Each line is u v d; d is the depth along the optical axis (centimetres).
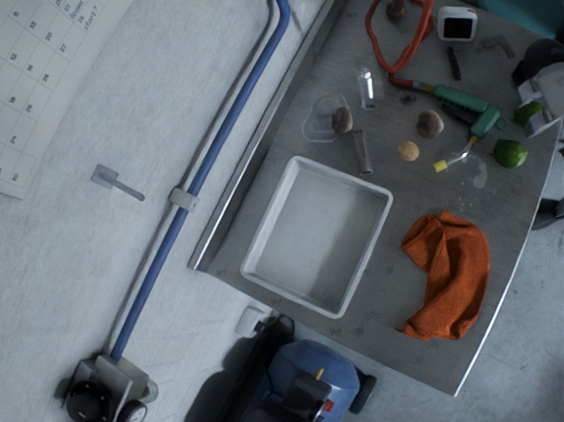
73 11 35.9
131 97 50.7
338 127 84.3
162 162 62.6
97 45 40.9
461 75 82.8
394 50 87.6
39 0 31.8
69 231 50.3
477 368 148.9
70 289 54.5
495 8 112.0
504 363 146.3
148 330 79.7
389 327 77.2
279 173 88.5
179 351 97.6
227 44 63.9
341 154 86.1
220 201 84.0
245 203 89.1
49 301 51.3
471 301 73.9
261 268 85.3
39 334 51.4
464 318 73.7
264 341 171.8
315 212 84.8
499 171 77.3
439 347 74.1
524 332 146.6
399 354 75.7
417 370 74.2
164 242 66.6
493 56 81.7
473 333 72.9
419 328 74.0
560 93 56.4
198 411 132.3
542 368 141.4
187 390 114.0
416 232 79.1
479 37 83.3
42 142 39.9
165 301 81.4
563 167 154.1
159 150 60.7
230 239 88.4
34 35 33.3
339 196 84.2
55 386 58.3
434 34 86.0
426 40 86.2
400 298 77.8
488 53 82.2
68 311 55.7
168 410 107.1
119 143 52.5
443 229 76.3
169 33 51.4
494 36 82.0
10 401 49.3
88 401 56.7
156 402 97.5
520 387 142.3
